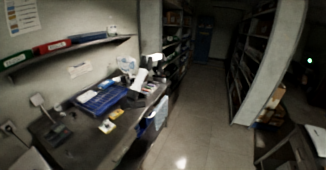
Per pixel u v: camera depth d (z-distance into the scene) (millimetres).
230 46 4749
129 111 849
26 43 420
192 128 1760
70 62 764
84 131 649
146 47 1572
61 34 621
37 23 436
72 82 825
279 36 900
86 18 754
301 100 2470
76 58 804
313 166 382
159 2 1159
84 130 656
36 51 431
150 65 888
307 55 3143
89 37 664
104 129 657
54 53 461
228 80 3035
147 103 942
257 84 1287
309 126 608
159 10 1218
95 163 481
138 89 857
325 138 470
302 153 538
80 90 918
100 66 1072
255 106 1455
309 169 405
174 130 1721
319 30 2274
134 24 1345
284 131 1590
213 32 4687
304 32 2975
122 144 663
